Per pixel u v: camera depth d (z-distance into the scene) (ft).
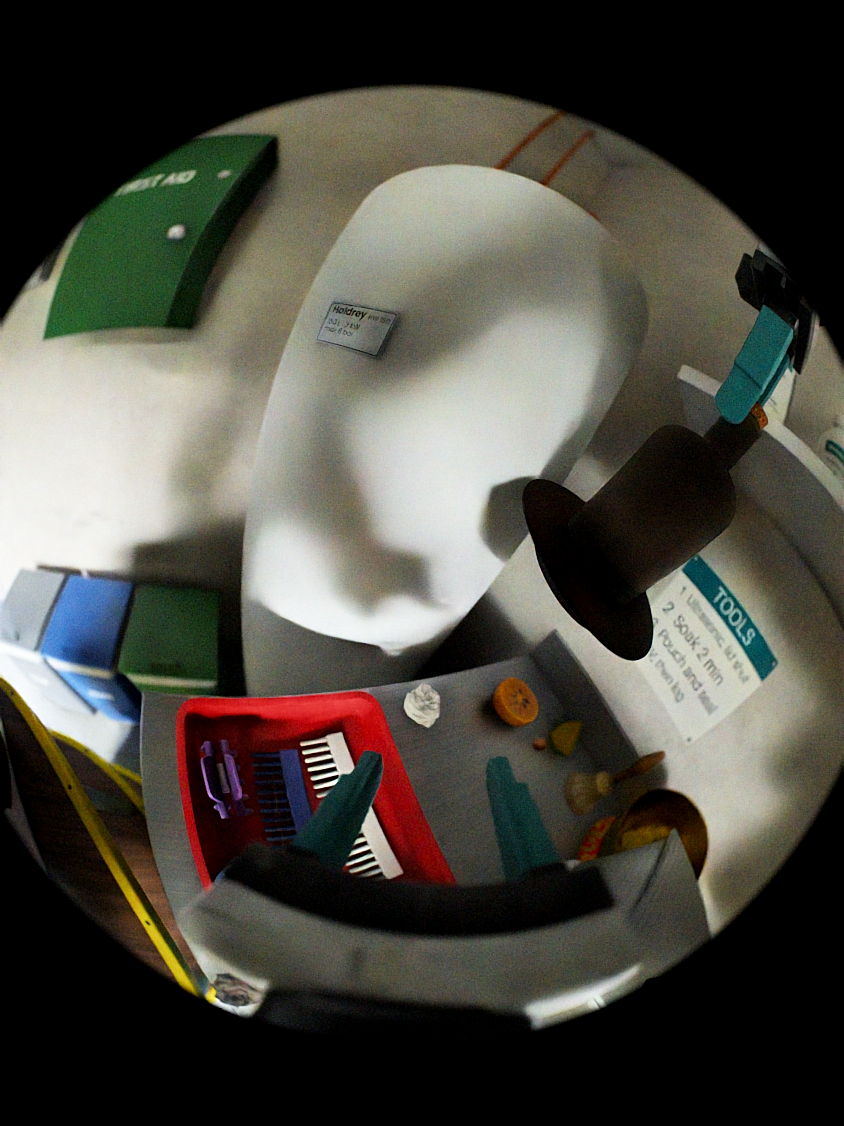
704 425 0.578
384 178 0.573
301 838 0.212
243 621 1.657
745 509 0.628
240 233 0.642
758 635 0.527
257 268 0.931
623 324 0.502
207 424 1.591
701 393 0.445
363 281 0.514
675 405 0.900
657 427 1.029
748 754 0.379
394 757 0.761
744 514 0.635
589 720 1.254
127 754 1.569
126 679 1.506
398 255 0.445
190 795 0.390
